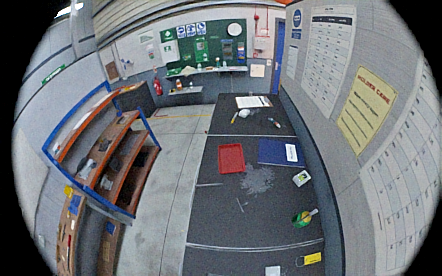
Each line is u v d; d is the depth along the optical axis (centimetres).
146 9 132.3
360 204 28.6
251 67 241.0
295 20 60.6
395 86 12.5
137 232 126.8
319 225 49.4
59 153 52.6
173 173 191.7
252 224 55.0
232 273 39.5
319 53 48.8
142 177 172.1
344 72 35.0
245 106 121.0
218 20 172.2
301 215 47.0
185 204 158.8
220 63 242.8
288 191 64.7
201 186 69.0
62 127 63.4
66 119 67.0
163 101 317.9
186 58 230.6
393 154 16.7
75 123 83.5
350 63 29.9
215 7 151.8
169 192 170.3
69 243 29.9
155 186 176.4
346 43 27.1
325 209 50.6
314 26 43.1
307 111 75.4
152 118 301.3
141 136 176.0
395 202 12.9
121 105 267.4
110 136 123.1
